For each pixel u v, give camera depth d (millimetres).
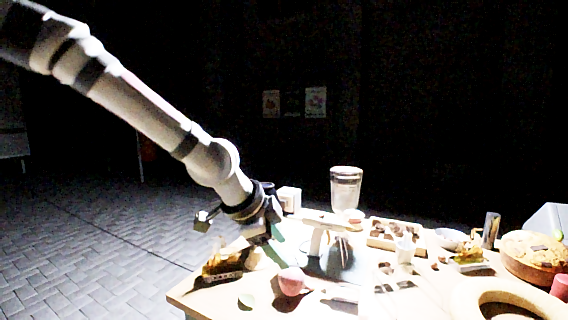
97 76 202
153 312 1445
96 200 3490
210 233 2526
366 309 547
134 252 2132
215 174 287
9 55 170
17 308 1366
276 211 356
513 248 622
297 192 1125
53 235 2383
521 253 596
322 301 579
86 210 3099
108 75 209
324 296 596
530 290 494
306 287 606
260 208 343
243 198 325
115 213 3016
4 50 166
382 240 807
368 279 655
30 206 3165
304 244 849
